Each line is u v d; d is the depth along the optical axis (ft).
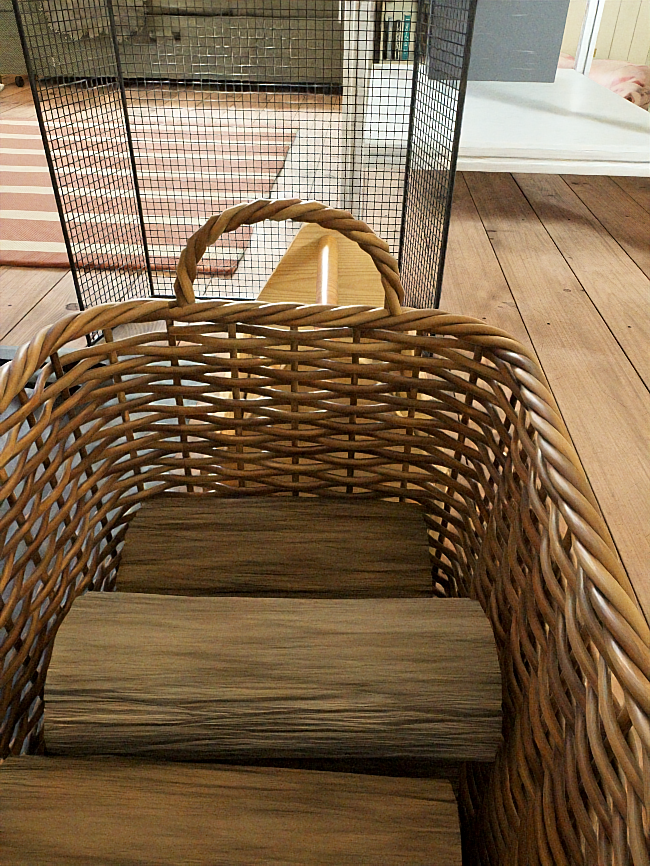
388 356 1.591
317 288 2.385
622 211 5.698
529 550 1.268
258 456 1.767
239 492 1.827
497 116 5.095
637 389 3.311
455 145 2.858
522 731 1.128
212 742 1.176
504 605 1.336
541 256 4.795
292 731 1.175
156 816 1.032
